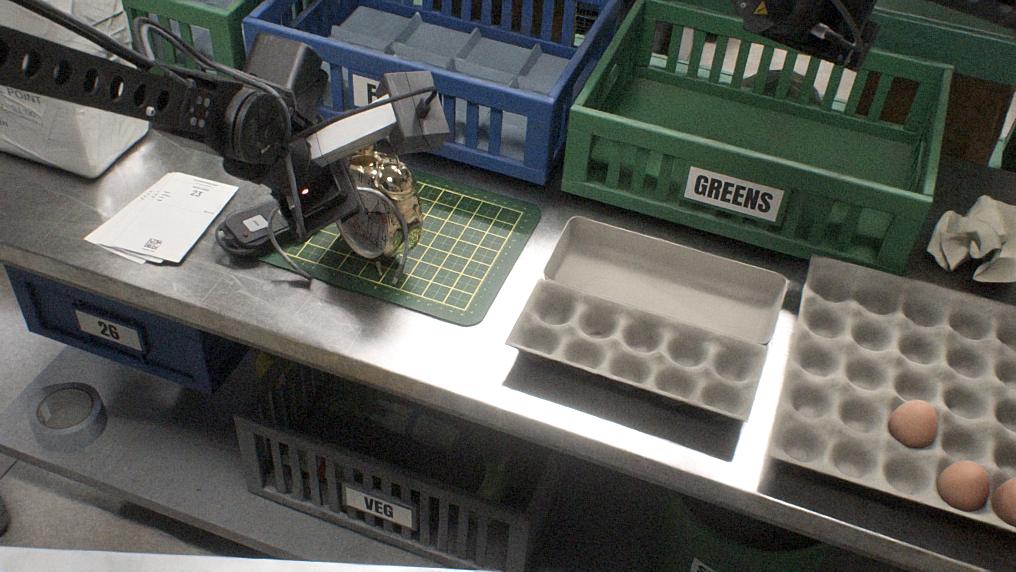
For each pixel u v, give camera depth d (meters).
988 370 1.096
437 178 1.298
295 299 1.139
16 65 0.602
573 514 1.686
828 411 1.047
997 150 1.823
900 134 1.384
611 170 1.242
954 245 1.225
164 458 1.717
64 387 1.752
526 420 1.046
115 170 1.274
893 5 1.342
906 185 1.305
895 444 1.008
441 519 1.529
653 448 1.024
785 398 1.043
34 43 0.611
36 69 0.662
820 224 1.187
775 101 1.417
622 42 1.320
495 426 1.112
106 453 1.717
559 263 1.186
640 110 1.410
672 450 1.024
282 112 0.870
